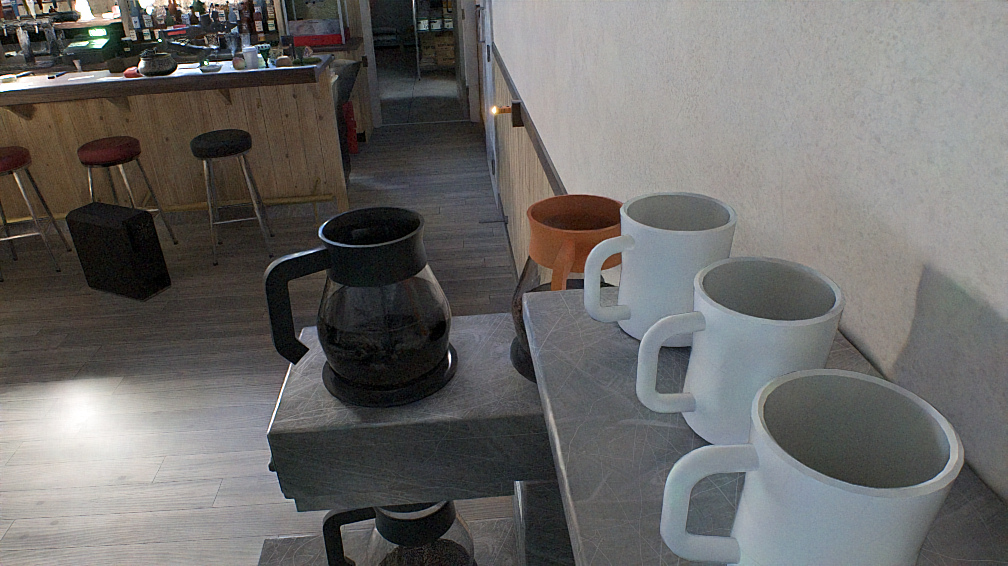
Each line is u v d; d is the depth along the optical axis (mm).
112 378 3142
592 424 431
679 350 501
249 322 3565
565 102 1741
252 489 2476
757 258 422
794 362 366
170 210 4558
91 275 3903
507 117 3649
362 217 744
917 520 253
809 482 257
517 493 875
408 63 10477
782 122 593
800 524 269
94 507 2409
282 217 4879
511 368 768
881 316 467
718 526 353
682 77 844
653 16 943
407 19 11728
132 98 4409
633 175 1119
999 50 343
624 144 1164
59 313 3728
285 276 661
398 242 663
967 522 345
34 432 2798
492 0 4176
